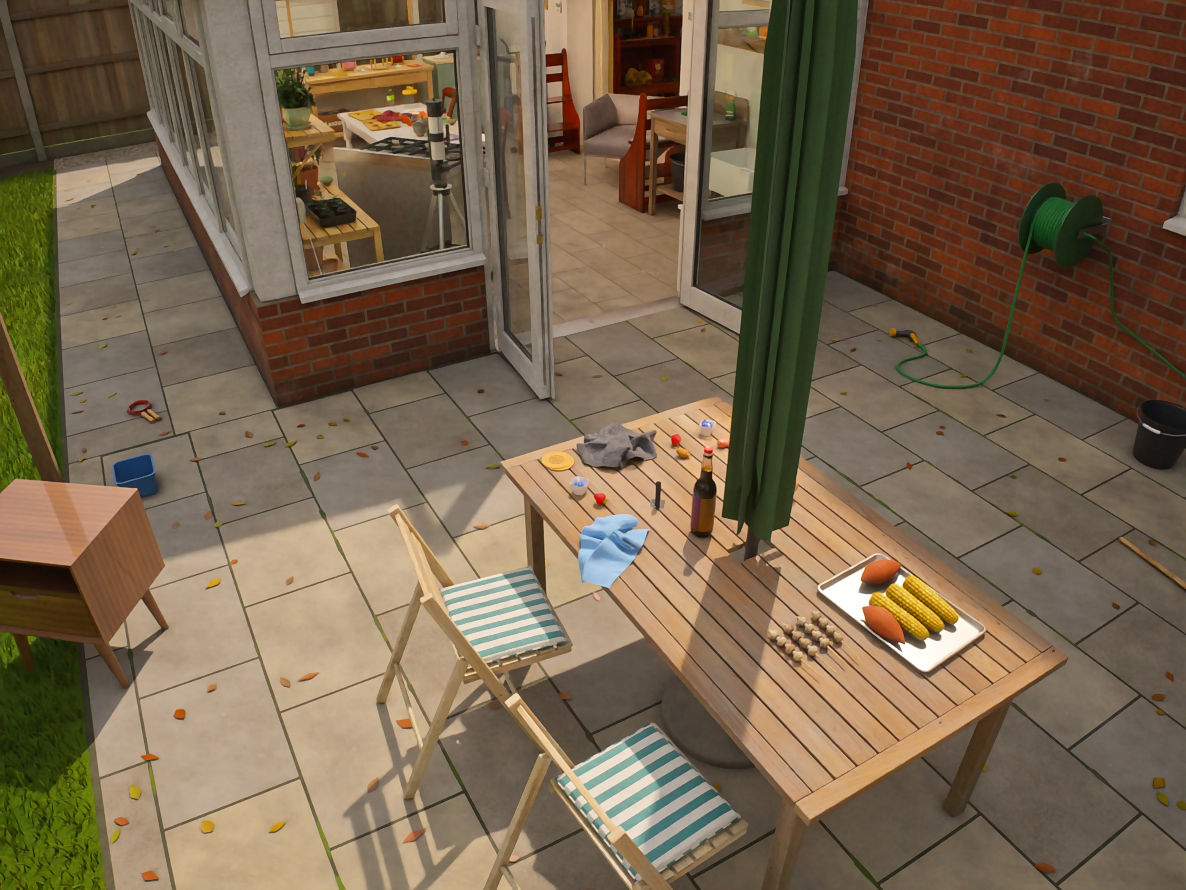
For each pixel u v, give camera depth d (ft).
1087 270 14.932
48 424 14.733
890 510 12.767
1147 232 13.733
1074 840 8.166
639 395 15.653
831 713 6.652
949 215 17.296
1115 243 14.306
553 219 23.822
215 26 12.022
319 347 15.231
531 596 8.991
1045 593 11.210
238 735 9.386
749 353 7.262
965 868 7.984
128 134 32.266
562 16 28.382
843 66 5.846
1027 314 16.327
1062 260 14.211
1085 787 8.681
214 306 19.165
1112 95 13.549
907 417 14.996
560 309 18.792
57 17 29.133
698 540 8.442
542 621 8.685
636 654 10.437
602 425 14.810
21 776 8.811
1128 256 14.161
